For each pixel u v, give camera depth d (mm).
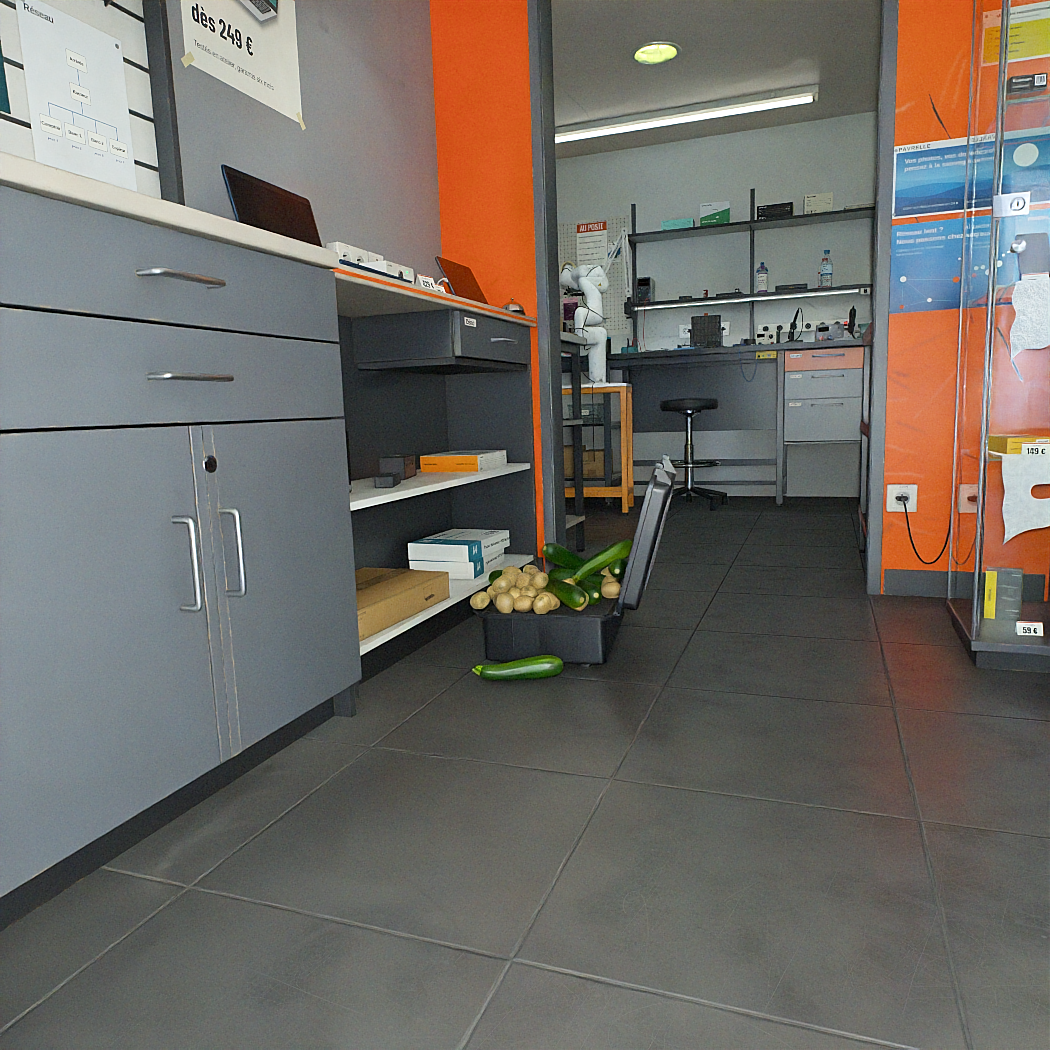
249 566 1276
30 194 916
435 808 1223
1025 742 1381
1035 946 874
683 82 4028
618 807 1206
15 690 909
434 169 2726
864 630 2074
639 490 5334
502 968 868
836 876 1013
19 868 918
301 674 1409
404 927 943
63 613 965
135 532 1063
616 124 4486
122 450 1041
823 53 3750
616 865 1054
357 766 1378
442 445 2766
